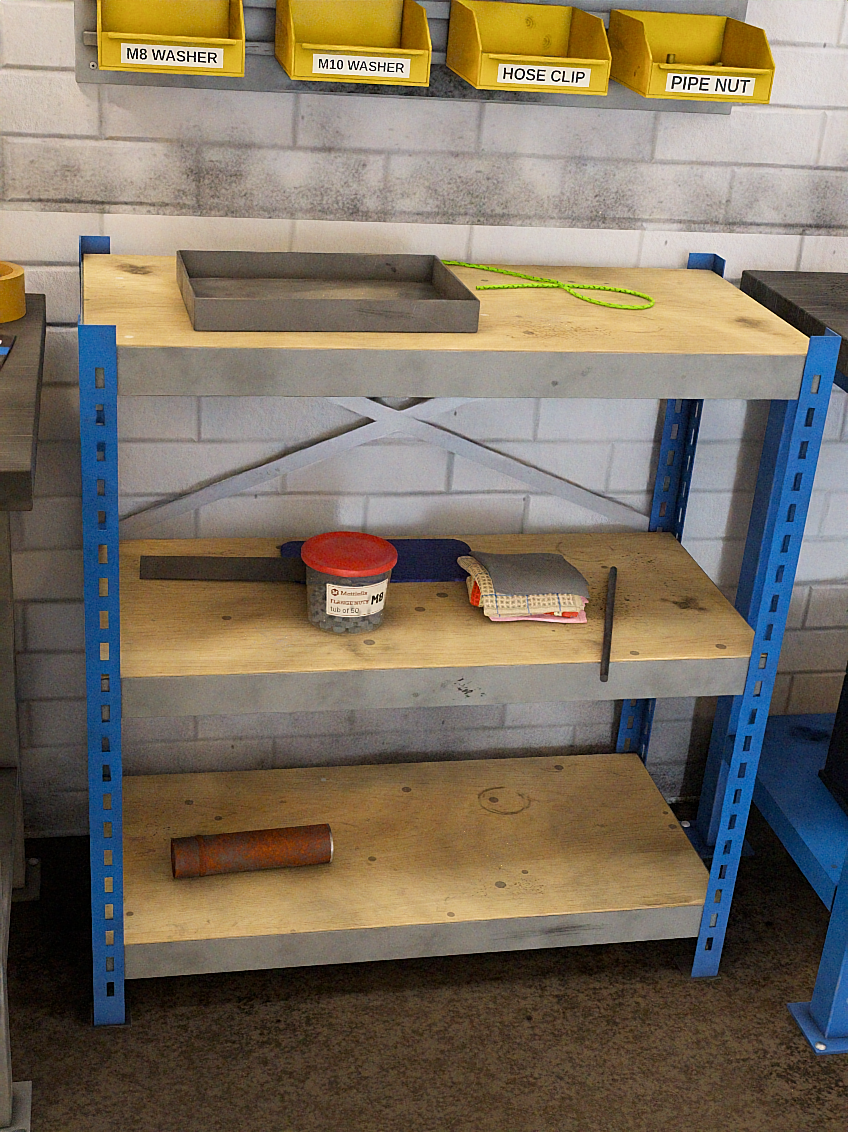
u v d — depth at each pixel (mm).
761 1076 1840
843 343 1713
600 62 1665
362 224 1881
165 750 2146
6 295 1679
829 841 1952
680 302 1796
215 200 1832
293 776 2141
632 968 2004
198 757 2162
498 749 2260
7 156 1762
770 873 2222
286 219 1859
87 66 1727
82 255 1792
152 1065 1780
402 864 1972
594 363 1590
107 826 1999
